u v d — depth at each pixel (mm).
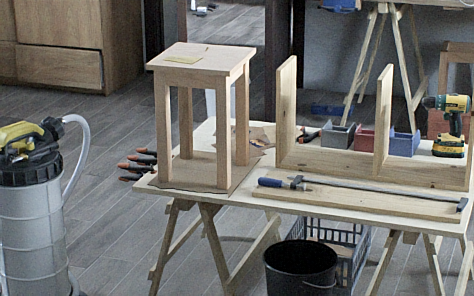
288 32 5721
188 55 3189
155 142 5074
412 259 3790
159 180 3263
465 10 5428
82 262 3795
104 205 4313
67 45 5767
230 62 3102
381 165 3311
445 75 5252
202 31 7375
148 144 5050
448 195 3093
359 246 3554
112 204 4323
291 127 3463
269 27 4885
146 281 3644
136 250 3890
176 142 5071
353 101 5700
